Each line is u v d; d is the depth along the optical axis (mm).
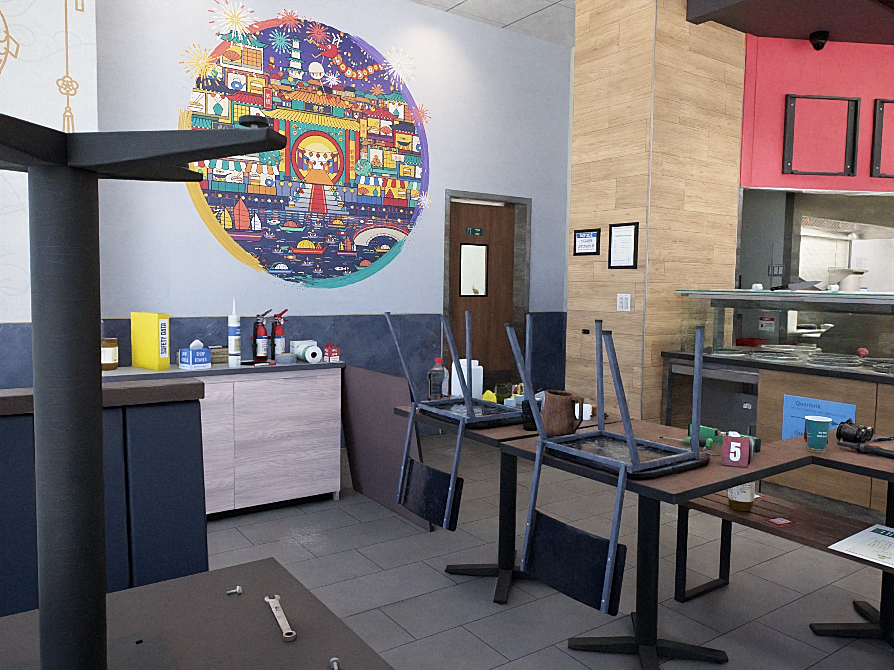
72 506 842
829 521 2632
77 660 856
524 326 6519
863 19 4997
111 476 1665
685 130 4979
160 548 1713
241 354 4986
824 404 4059
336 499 4190
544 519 2287
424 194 5800
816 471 4108
